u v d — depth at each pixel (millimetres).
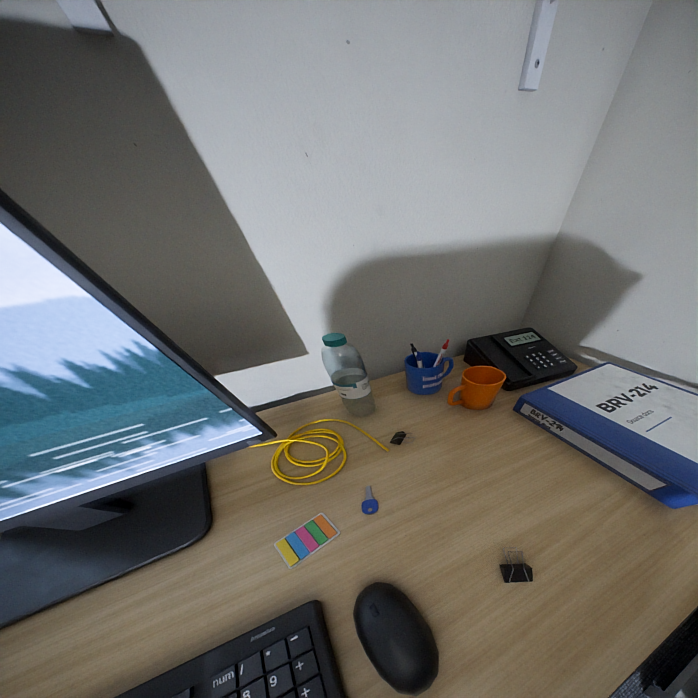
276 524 324
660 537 298
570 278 541
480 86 295
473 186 376
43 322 136
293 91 241
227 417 244
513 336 594
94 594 271
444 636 236
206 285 328
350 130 277
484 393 433
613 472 368
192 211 272
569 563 280
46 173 218
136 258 282
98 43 187
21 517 220
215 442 261
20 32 173
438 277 473
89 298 138
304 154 276
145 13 186
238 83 225
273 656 215
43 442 182
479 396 442
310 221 324
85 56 188
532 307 653
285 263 348
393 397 526
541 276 591
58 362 152
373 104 269
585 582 266
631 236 427
